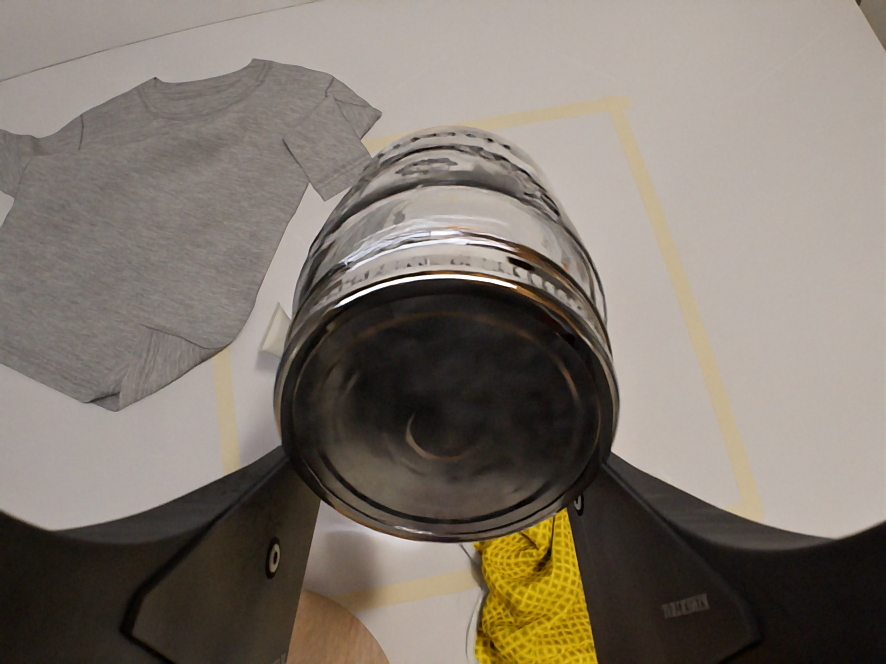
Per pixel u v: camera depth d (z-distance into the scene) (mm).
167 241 553
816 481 489
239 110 566
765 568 59
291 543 120
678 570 79
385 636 457
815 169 578
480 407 110
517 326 100
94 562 53
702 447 499
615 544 107
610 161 579
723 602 66
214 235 554
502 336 102
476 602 464
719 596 67
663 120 593
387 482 120
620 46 621
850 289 540
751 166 578
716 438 501
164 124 592
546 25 629
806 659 51
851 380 515
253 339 527
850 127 594
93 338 526
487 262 100
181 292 538
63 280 543
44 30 573
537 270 106
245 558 93
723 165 578
